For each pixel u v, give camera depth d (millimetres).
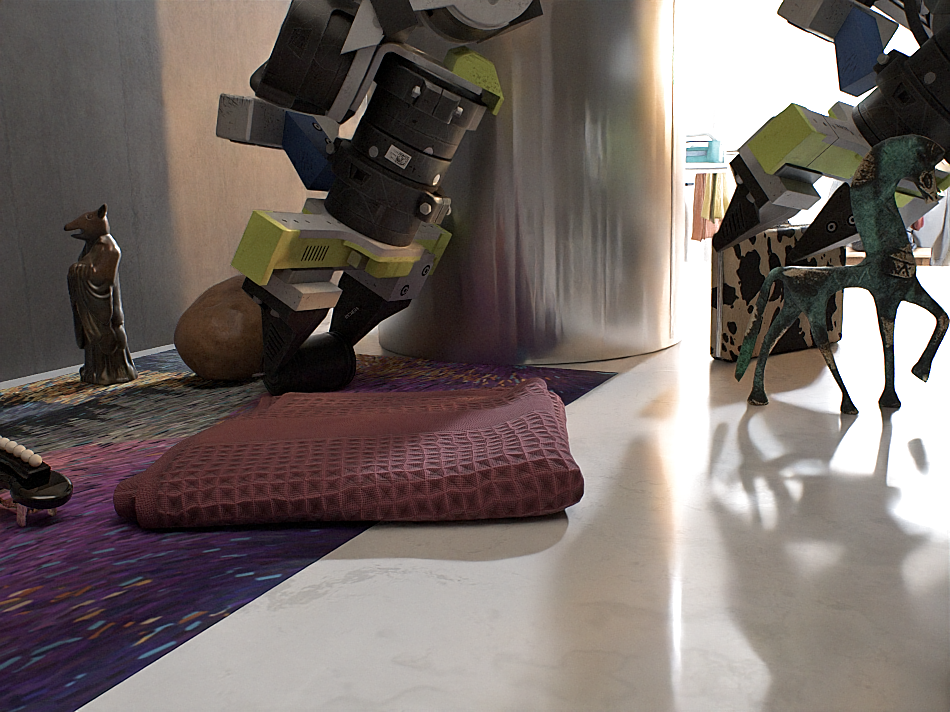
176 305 776
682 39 668
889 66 513
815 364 615
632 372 607
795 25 536
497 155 617
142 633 270
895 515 344
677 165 676
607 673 241
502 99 505
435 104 482
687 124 4527
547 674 242
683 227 705
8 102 630
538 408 414
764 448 432
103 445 470
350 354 573
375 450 377
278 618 277
